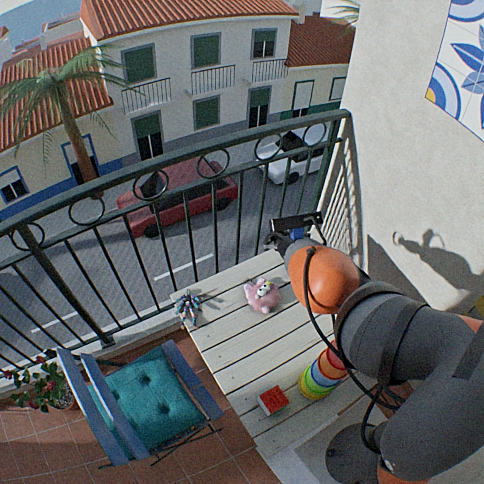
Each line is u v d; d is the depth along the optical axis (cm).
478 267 87.4
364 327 40.3
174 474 117.1
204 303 100.3
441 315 34.7
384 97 99.2
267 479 117.9
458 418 21.6
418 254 114.0
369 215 133.4
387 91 96.6
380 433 63.6
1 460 98.6
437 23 63.5
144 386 100.5
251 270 109.0
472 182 80.1
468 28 54.5
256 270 109.1
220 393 146.9
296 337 94.2
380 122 106.6
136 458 69.7
